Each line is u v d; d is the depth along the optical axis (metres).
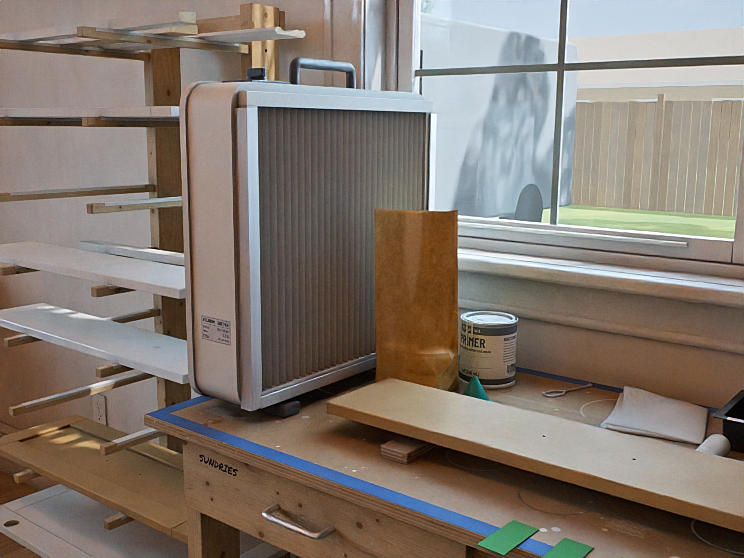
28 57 2.680
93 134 2.514
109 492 1.779
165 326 2.176
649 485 0.979
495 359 1.496
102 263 1.765
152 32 1.628
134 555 1.836
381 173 1.493
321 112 1.349
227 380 1.306
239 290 1.269
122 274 1.637
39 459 1.951
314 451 1.209
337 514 1.150
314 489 1.172
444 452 1.210
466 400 1.278
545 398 1.457
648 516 1.016
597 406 1.417
